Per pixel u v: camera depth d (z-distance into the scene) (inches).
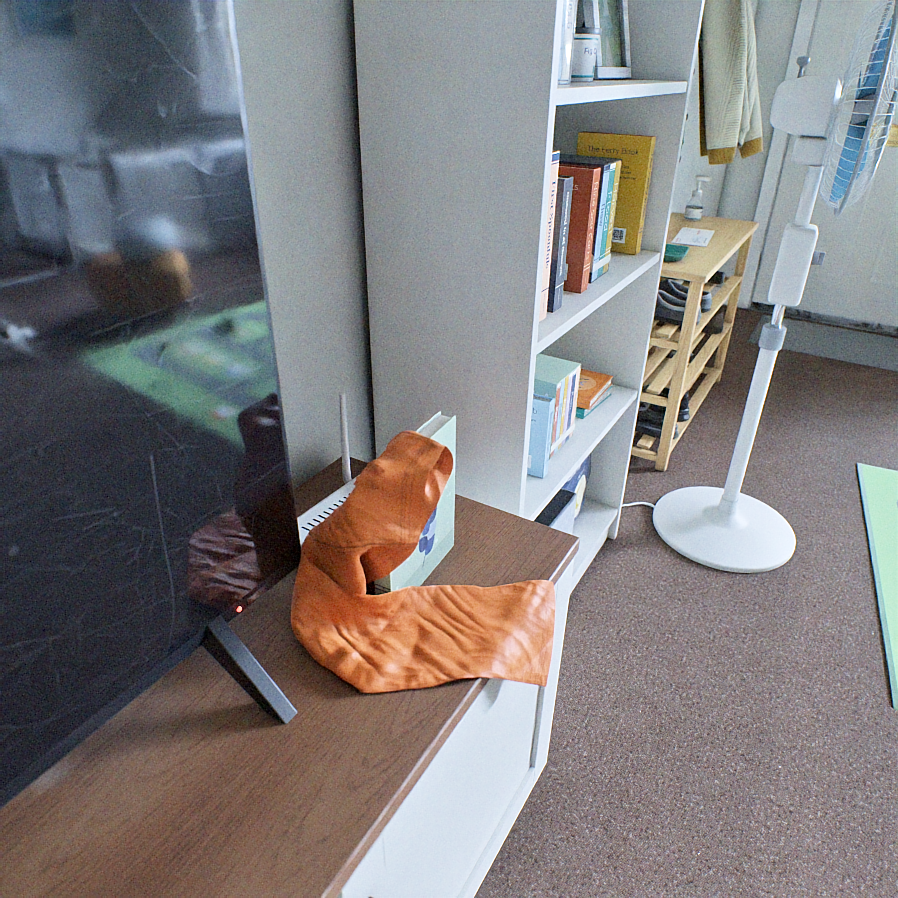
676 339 93.04
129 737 24.13
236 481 23.96
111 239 17.47
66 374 17.41
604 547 68.69
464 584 31.47
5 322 15.74
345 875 20.47
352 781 22.79
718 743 48.90
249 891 19.66
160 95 17.54
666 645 57.19
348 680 26.17
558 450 51.49
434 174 34.62
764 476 80.70
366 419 44.96
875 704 51.89
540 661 29.65
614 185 45.79
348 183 37.12
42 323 16.51
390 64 33.27
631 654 56.30
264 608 29.96
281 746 23.93
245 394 23.19
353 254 39.16
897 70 49.77
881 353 115.13
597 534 64.19
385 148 35.47
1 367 15.94
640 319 58.23
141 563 21.23
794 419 93.71
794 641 57.63
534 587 31.09
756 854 41.90
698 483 79.24
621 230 53.64
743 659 55.87
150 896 19.48
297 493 37.88
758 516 71.45
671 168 51.74
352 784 22.70
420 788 24.27
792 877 40.66
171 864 20.29
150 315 19.11
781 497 76.83
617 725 50.23
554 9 28.28
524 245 33.68
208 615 24.56
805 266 55.92
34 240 15.81
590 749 48.44
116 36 16.13
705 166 111.57
